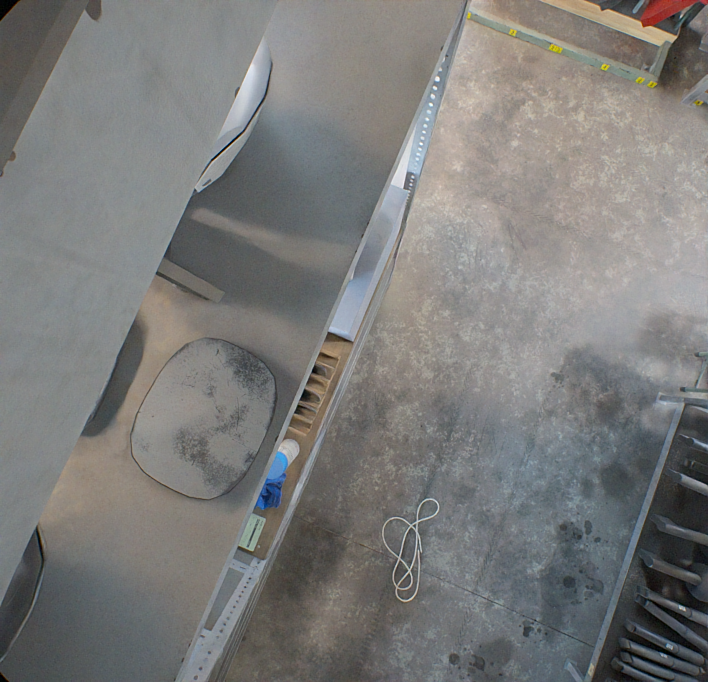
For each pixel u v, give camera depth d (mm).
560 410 1979
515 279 2029
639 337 2008
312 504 1943
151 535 365
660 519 1722
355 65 400
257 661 1888
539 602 1910
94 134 59
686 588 1764
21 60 50
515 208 2057
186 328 379
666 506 1790
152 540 365
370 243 848
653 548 1776
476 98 2102
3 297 56
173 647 358
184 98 75
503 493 1948
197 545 364
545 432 1971
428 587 1914
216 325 380
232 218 388
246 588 932
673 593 1762
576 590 1914
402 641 1896
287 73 399
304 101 397
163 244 86
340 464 1957
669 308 2019
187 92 75
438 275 2030
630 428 1973
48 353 67
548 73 2113
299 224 387
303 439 1082
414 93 398
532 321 2013
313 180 391
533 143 2084
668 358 2000
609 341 2006
